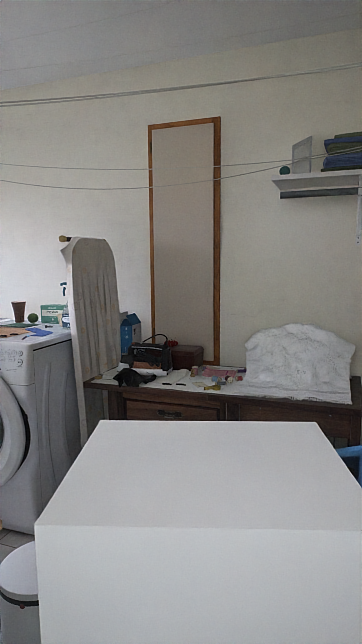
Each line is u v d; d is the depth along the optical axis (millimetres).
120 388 2105
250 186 2393
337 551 562
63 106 2712
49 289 2932
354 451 909
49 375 2164
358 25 2096
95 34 2159
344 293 2303
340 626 577
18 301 2766
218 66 2364
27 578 1270
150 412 2093
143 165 2587
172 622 587
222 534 565
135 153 2593
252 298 2473
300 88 2241
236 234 2455
